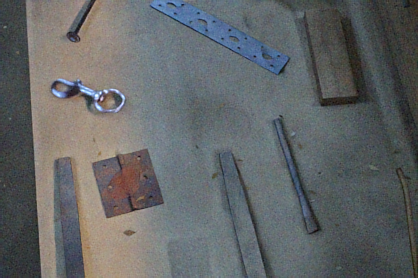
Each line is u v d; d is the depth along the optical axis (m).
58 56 1.048
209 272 0.908
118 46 1.057
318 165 0.975
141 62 1.045
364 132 0.998
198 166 0.972
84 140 0.988
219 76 1.035
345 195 0.956
